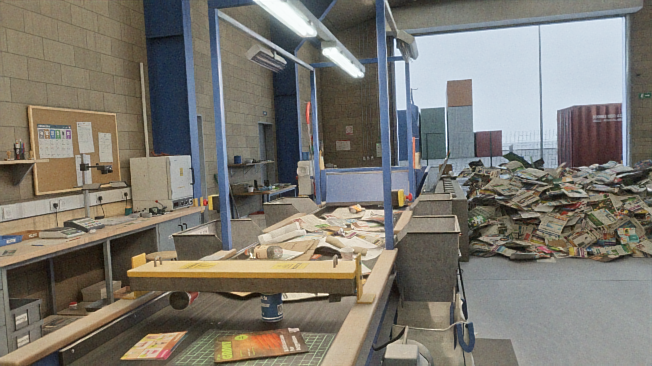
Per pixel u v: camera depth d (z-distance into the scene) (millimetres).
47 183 4545
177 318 1901
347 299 2037
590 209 7208
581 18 13652
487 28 14179
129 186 5792
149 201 5620
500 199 7828
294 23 2533
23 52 4368
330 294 1715
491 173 8756
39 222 4440
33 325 3718
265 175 10802
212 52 2667
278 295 1771
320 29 3075
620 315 4316
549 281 5448
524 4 13440
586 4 13124
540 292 5072
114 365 1494
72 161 4863
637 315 4296
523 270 5960
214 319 1869
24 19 4390
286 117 11070
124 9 5809
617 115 17403
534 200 7518
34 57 4486
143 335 1736
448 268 2567
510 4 13513
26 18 4412
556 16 13421
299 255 2706
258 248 2717
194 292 1879
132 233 4710
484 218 7551
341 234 3222
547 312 4477
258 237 3128
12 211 4125
